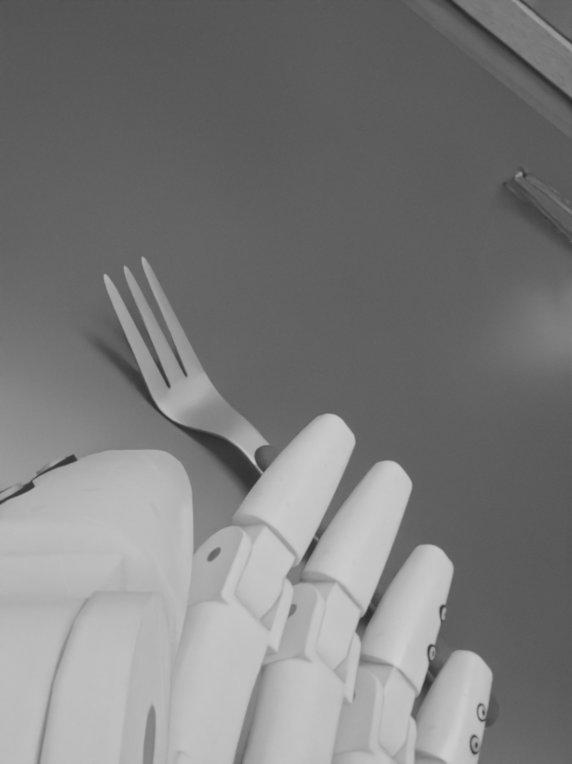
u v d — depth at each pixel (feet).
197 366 0.728
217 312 0.803
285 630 0.340
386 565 0.736
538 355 1.145
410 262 1.087
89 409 0.646
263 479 0.356
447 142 1.408
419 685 0.377
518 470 0.948
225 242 0.876
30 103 0.822
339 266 0.980
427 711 0.398
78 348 0.676
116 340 0.705
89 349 0.682
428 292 1.068
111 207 0.802
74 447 0.618
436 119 1.441
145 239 0.804
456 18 2.533
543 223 1.449
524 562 0.855
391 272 1.043
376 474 0.421
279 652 0.329
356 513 0.394
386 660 0.371
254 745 0.290
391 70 1.452
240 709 0.263
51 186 0.770
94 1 1.006
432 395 0.935
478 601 0.779
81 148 0.828
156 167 0.882
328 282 0.946
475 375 1.016
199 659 0.264
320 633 0.339
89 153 0.830
